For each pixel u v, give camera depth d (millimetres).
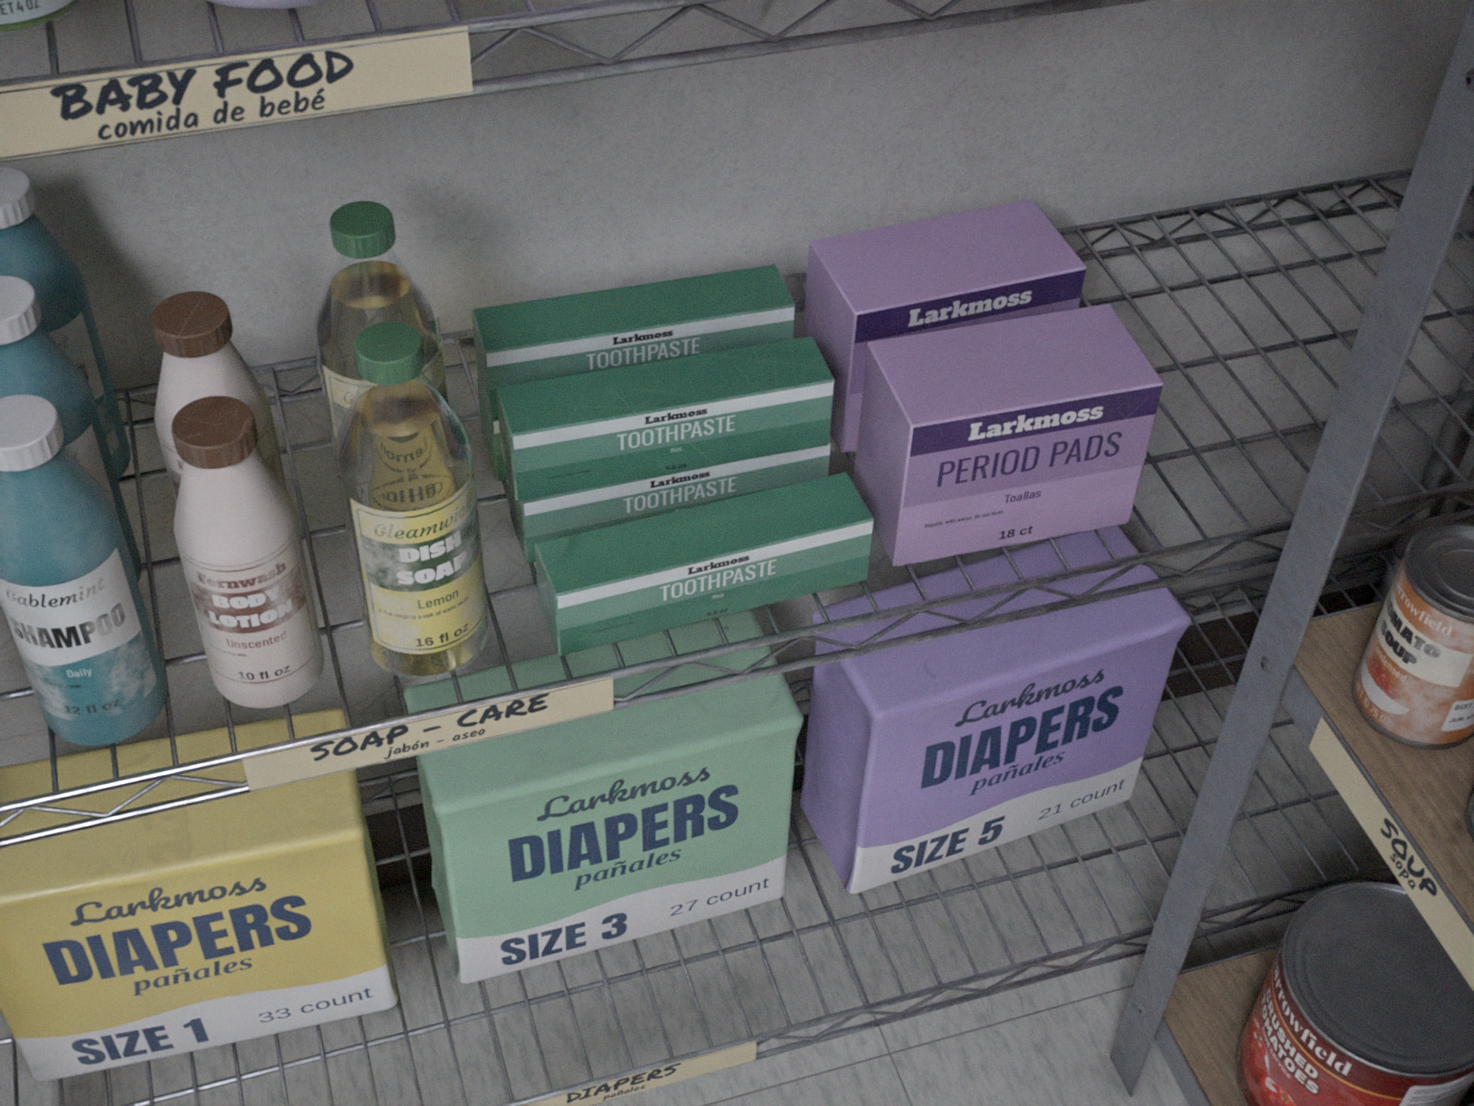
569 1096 1312
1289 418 1557
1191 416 1515
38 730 1356
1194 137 1304
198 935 1209
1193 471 1566
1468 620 997
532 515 1034
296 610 942
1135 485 1075
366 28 1051
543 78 735
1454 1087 1234
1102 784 1455
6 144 684
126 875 1152
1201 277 1275
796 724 1258
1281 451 1585
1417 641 1027
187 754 1219
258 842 1171
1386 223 1427
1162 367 1210
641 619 1013
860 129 1208
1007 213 1131
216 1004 1269
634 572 989
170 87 688
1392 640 1045
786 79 1163
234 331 1166
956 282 1080
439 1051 1500
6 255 973
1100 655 1316
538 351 1047
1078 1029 1532
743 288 1086
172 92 690
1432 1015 1247
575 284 1224
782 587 1036
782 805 1329
